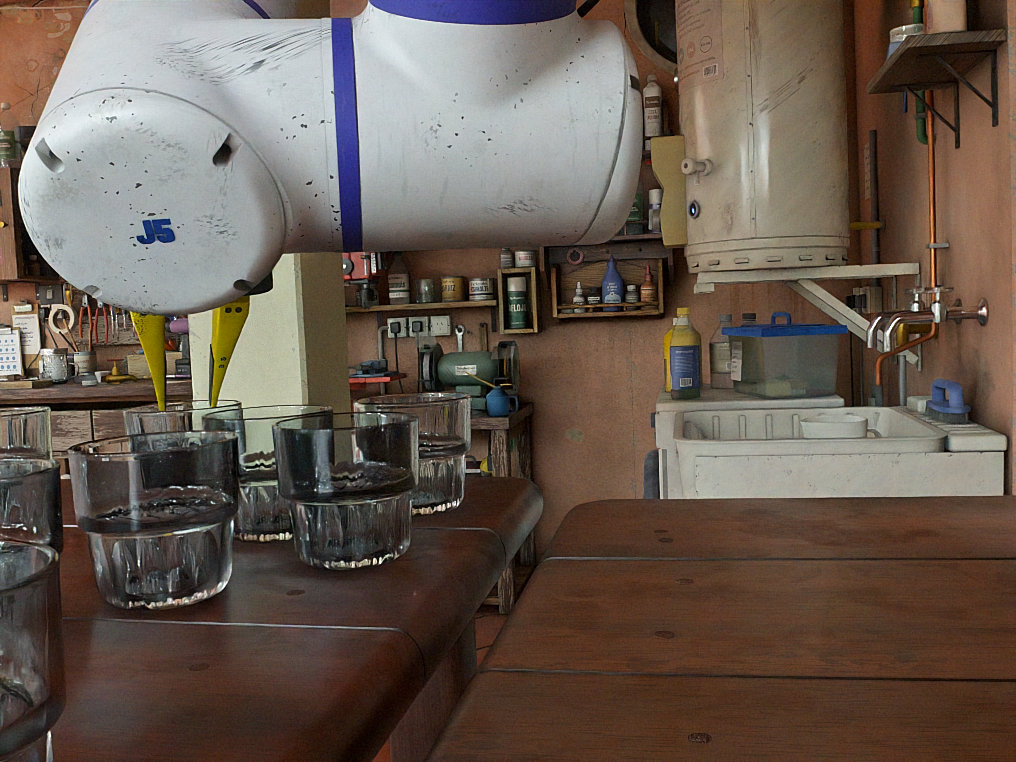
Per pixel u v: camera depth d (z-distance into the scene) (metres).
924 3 1.972
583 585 0.544
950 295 1.995
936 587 0.507
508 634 0.467
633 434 3.205
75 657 0.411
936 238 2.091
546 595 0.528
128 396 2.903
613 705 0.375
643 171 3.125
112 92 0.321
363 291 3.052
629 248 3.142
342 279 1.538
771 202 2.231
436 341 3.307
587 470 3.244
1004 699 0.360
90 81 0.331
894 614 0.468
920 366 2.259
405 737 0.758
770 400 2.219
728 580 0.540
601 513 0.732
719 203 2.291
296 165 0.356
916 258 2.281
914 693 0.371
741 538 0.634
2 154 3.322
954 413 1.785
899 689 0.376
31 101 3.528
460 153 0.366
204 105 0.330
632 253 3.142
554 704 0.379
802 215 2.232
